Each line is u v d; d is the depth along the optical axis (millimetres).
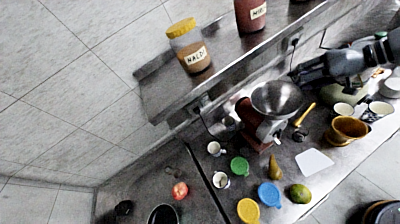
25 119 412
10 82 344
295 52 883
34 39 321
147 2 391
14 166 480
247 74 824
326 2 373
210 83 351
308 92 799
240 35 433
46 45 339
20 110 392
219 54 403
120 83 499
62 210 579
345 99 603
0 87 340
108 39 400
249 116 589
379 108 552
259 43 358
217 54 407
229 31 489
